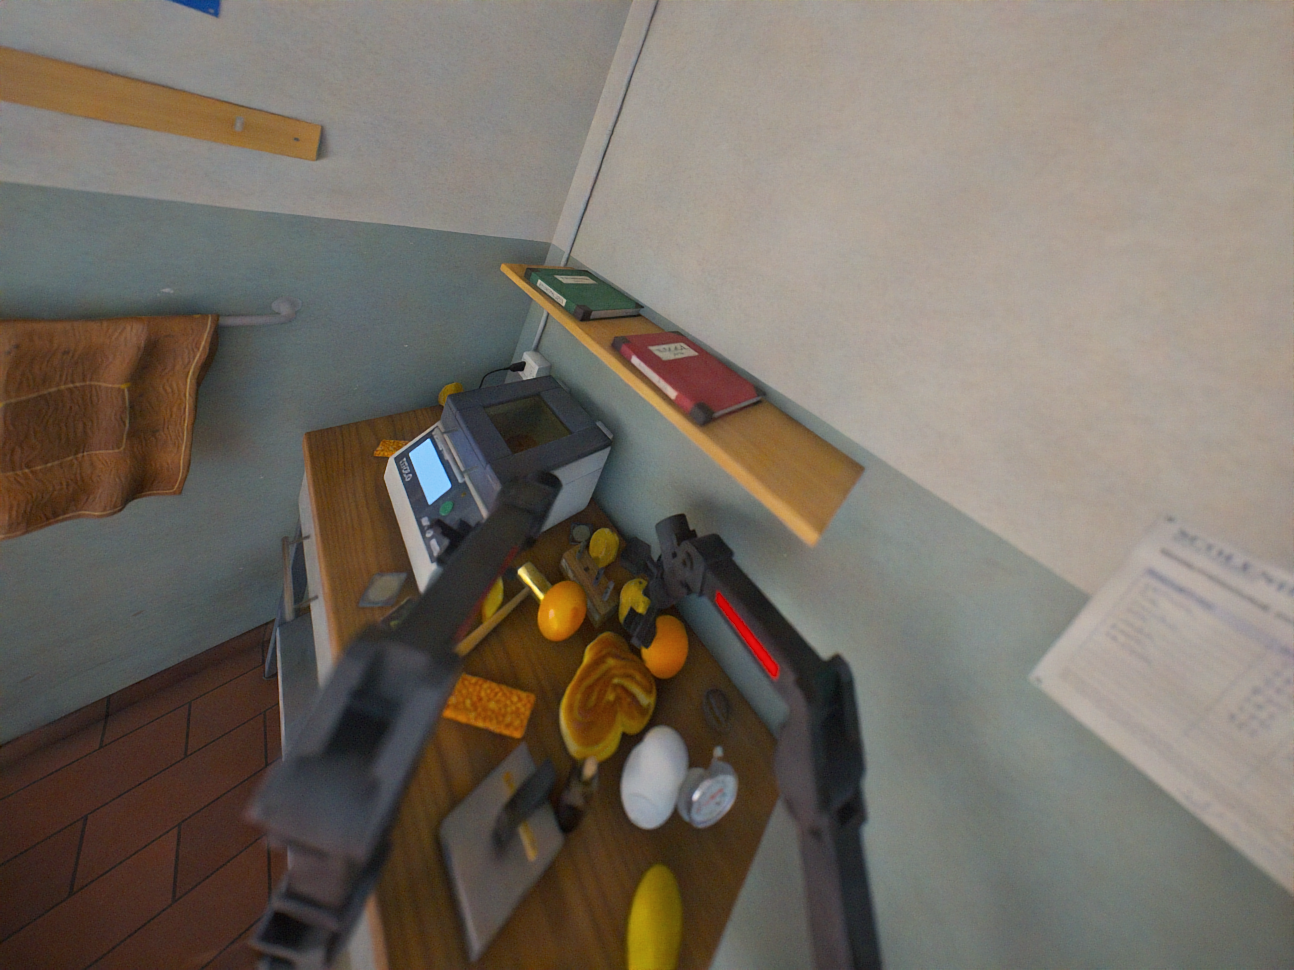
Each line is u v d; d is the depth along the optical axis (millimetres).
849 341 626
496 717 539
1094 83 474
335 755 265
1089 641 433
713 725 612
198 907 729
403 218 894
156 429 696
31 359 563
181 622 924
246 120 653
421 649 295
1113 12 469
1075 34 489
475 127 920
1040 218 494
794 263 697
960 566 512
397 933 385
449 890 415
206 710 942
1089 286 461
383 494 798
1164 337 421
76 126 554
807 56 718
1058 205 484
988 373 512
